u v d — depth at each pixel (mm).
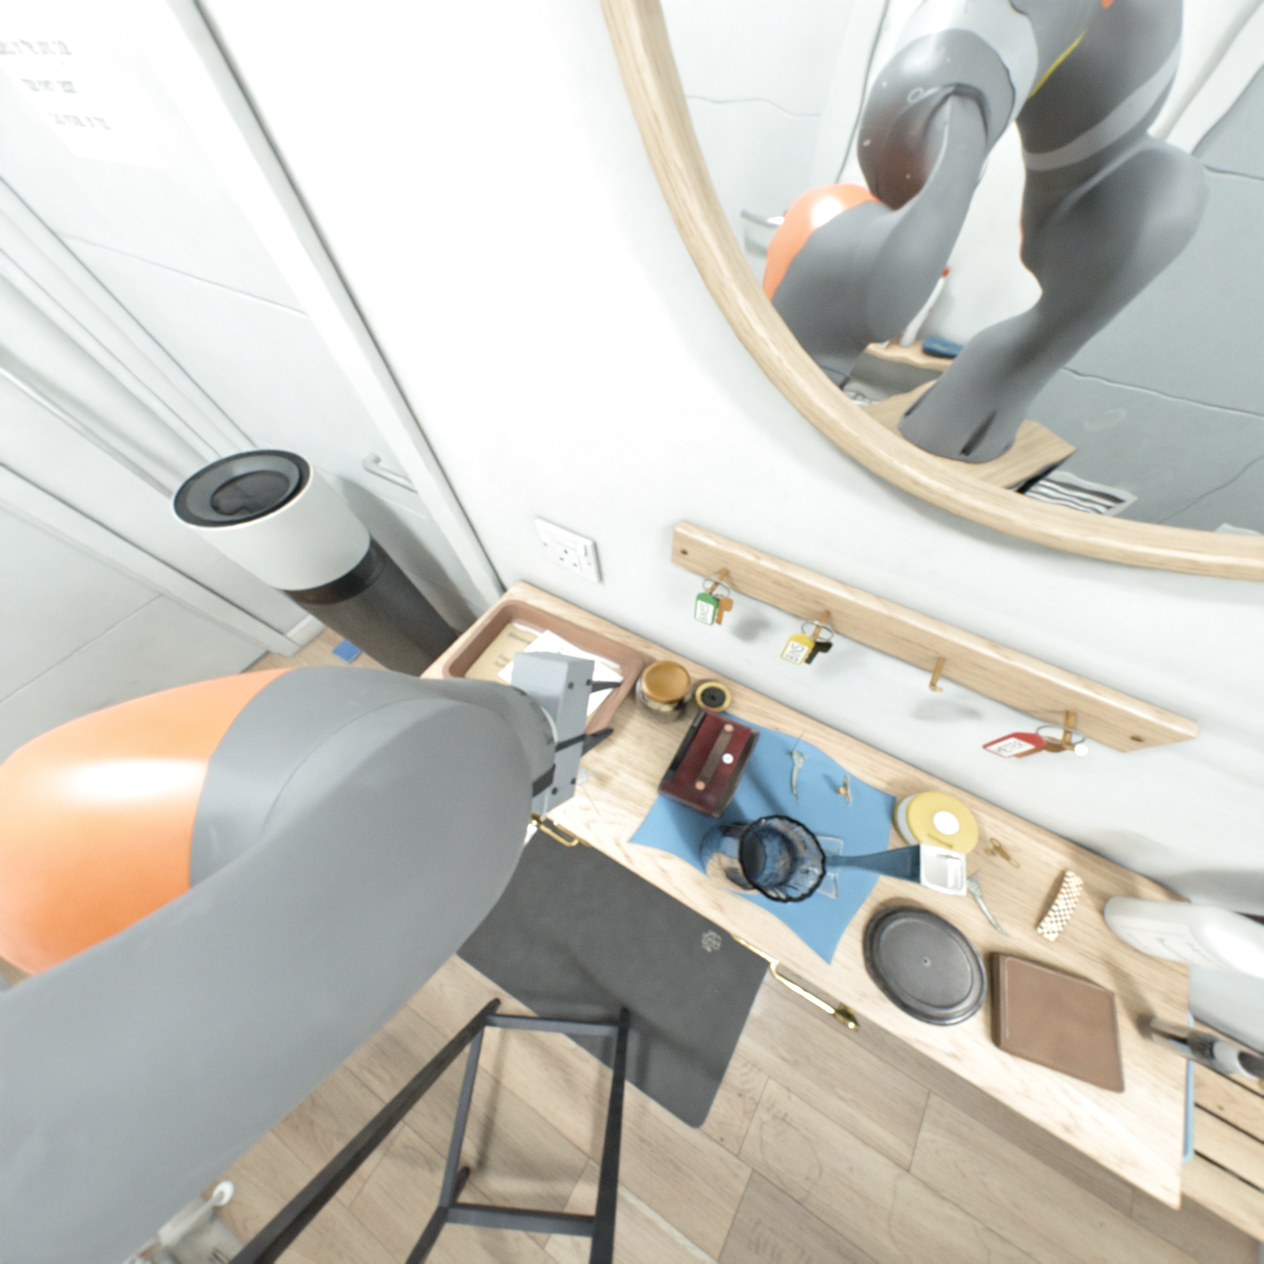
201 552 1273
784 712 601
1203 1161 690
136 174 498
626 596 588
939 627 341
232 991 93
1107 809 436
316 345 600
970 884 493
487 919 1236
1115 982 448
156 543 1176
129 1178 81
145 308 773
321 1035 106
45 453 939
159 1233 882
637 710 604
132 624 1283
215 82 265
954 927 454
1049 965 456
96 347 821
